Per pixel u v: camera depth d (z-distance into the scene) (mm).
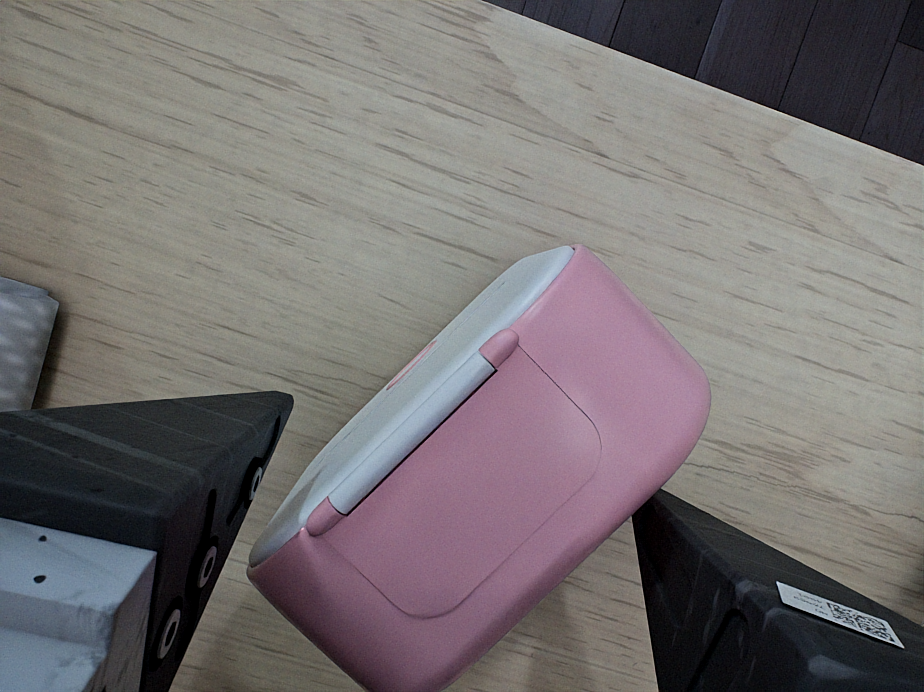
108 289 174
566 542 99
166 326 176
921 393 189
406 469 96
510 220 177
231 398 106
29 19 166
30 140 169
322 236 175
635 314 104
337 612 100
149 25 168
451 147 175
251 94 171
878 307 185
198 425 87
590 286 101
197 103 170
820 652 68
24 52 167
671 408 100
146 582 60
